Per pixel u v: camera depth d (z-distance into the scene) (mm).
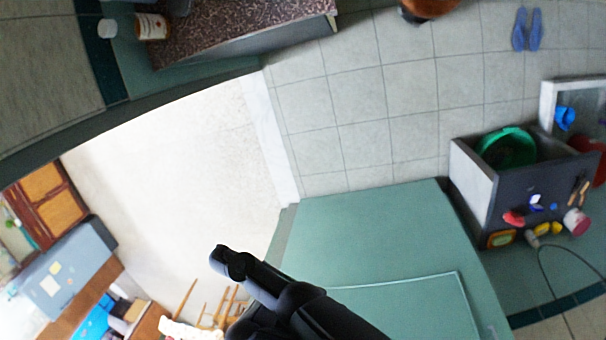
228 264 91
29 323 1212
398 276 837
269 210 1685
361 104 1237
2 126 166
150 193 1847
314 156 1424
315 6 384
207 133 1467
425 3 748
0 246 1198
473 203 1004
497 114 1117
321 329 56
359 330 55
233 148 1488
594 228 686
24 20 180
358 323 58
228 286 2331
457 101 1135
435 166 1331
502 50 957
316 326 58
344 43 1106
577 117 958
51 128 245
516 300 639
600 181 844
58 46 249
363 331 55
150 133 1544
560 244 736
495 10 873
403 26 1018
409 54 1076
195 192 1730
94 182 1980
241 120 1389
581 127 976
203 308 2598
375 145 1332
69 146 280
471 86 1083
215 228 1889
